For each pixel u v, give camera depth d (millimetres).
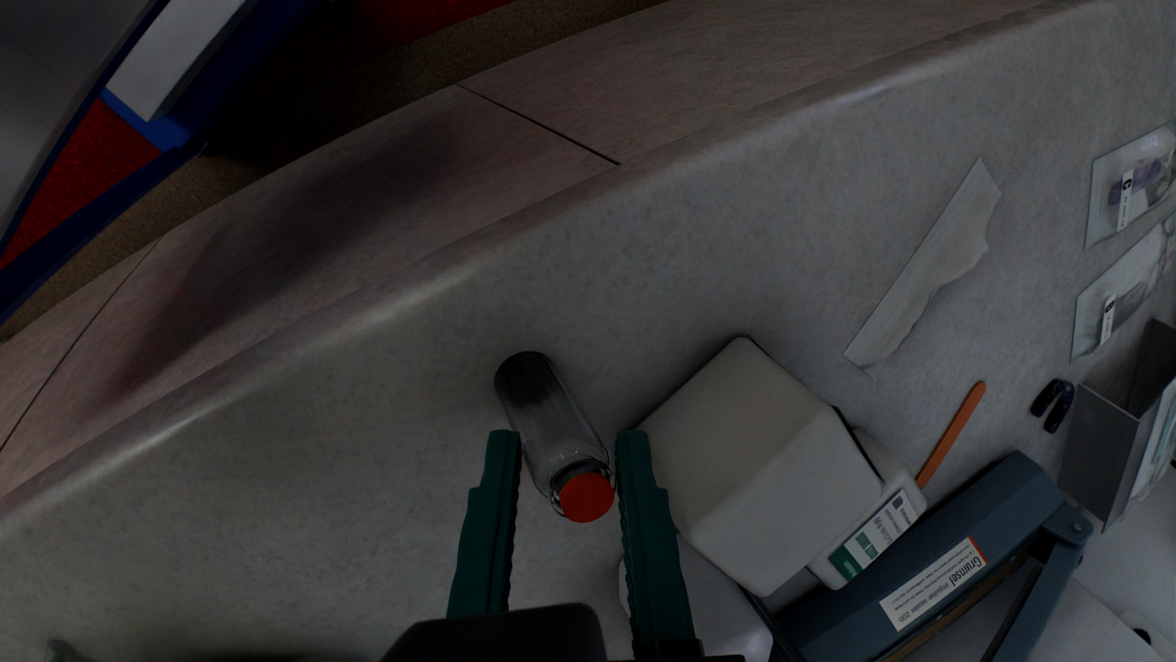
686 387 315
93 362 474
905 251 344
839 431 259
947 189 336
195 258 640
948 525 461
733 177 283
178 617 274
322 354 250
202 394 246
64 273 978
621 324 295
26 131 217
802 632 435
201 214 917
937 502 485
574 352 293
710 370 312
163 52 668
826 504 279
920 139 313
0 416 480
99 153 925
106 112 901
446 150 590
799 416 262
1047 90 335
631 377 311
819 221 311
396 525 299
